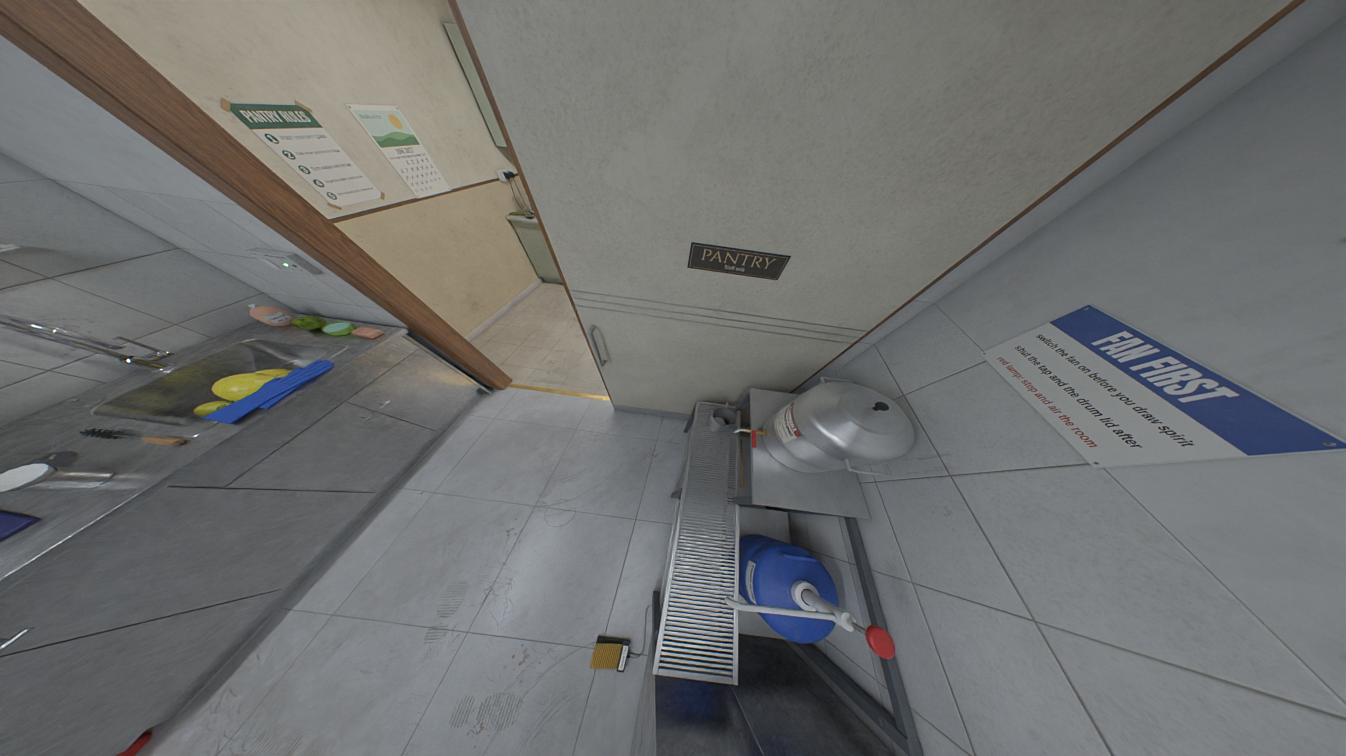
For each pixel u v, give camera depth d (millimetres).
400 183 1530
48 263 758
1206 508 320
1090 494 407
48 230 749
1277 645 270
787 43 347
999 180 450
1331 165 297
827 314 788
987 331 603
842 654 781
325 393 1012
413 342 1290
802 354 993
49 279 764
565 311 2735
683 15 337
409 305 1174
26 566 568
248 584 929
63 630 639
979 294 639
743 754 537
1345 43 305
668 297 803
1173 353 364
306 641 1023
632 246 656
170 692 818
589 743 927
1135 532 362
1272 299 311
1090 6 299
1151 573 344
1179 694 310
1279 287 309
